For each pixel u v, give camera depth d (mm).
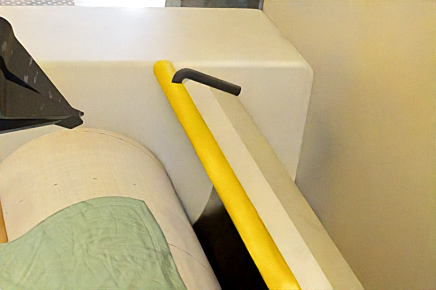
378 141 1063
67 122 518
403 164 1011
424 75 964
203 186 1065
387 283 1050
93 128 996
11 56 482
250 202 745
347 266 764
